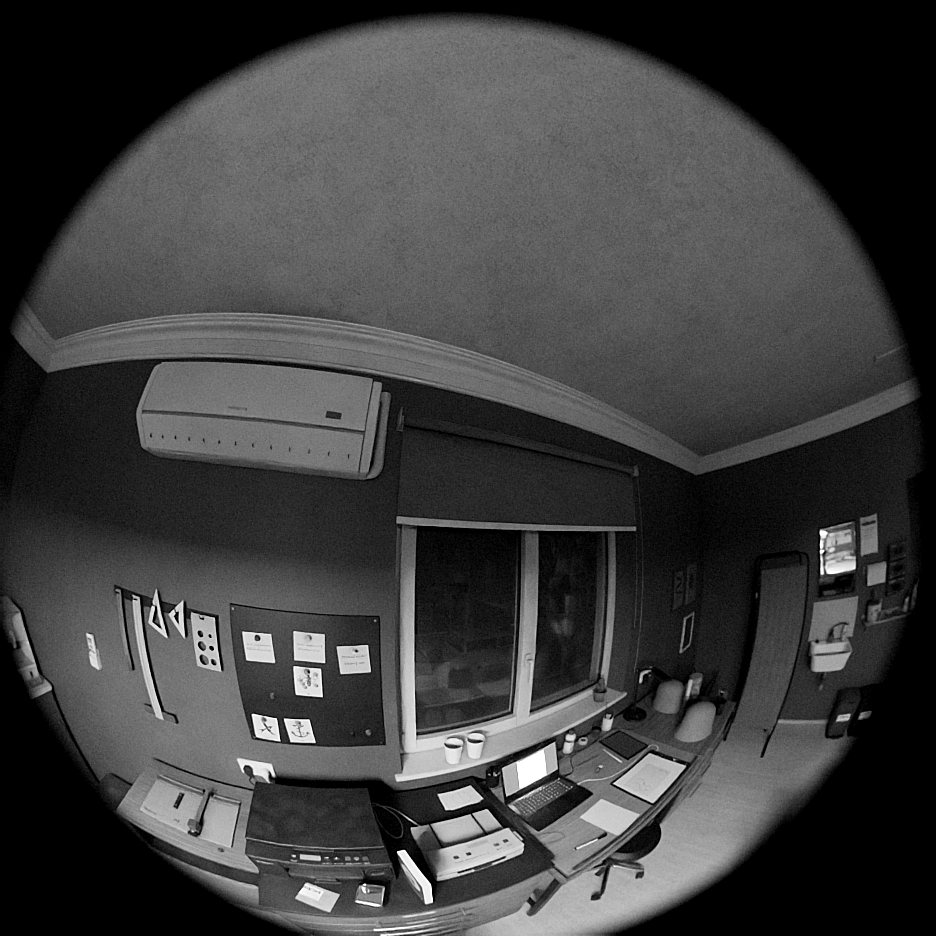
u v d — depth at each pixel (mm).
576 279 650
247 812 262
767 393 869
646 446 1687
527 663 1126
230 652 598
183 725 390
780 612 887
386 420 939
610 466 1397
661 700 1078
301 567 775
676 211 300
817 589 726
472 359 1091
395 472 968
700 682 999
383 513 922
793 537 1083
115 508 472
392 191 394
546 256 586
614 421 1506
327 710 672
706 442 1700
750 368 761
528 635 1169
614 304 715
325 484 861
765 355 633
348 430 746
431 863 241
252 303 671
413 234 535
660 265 500
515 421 1236
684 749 605
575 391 1291
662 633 1479
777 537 1247
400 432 1005
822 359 389
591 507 1303
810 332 337
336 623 770
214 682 533
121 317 389
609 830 314
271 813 260
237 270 511
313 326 840
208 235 336
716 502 1926
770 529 1329
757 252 251
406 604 992
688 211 280
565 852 268
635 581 1403
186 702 442
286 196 332
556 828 409
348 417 737
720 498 1887
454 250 594
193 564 611
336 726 664
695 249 386
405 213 465
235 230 368
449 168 337
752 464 1561
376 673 777
